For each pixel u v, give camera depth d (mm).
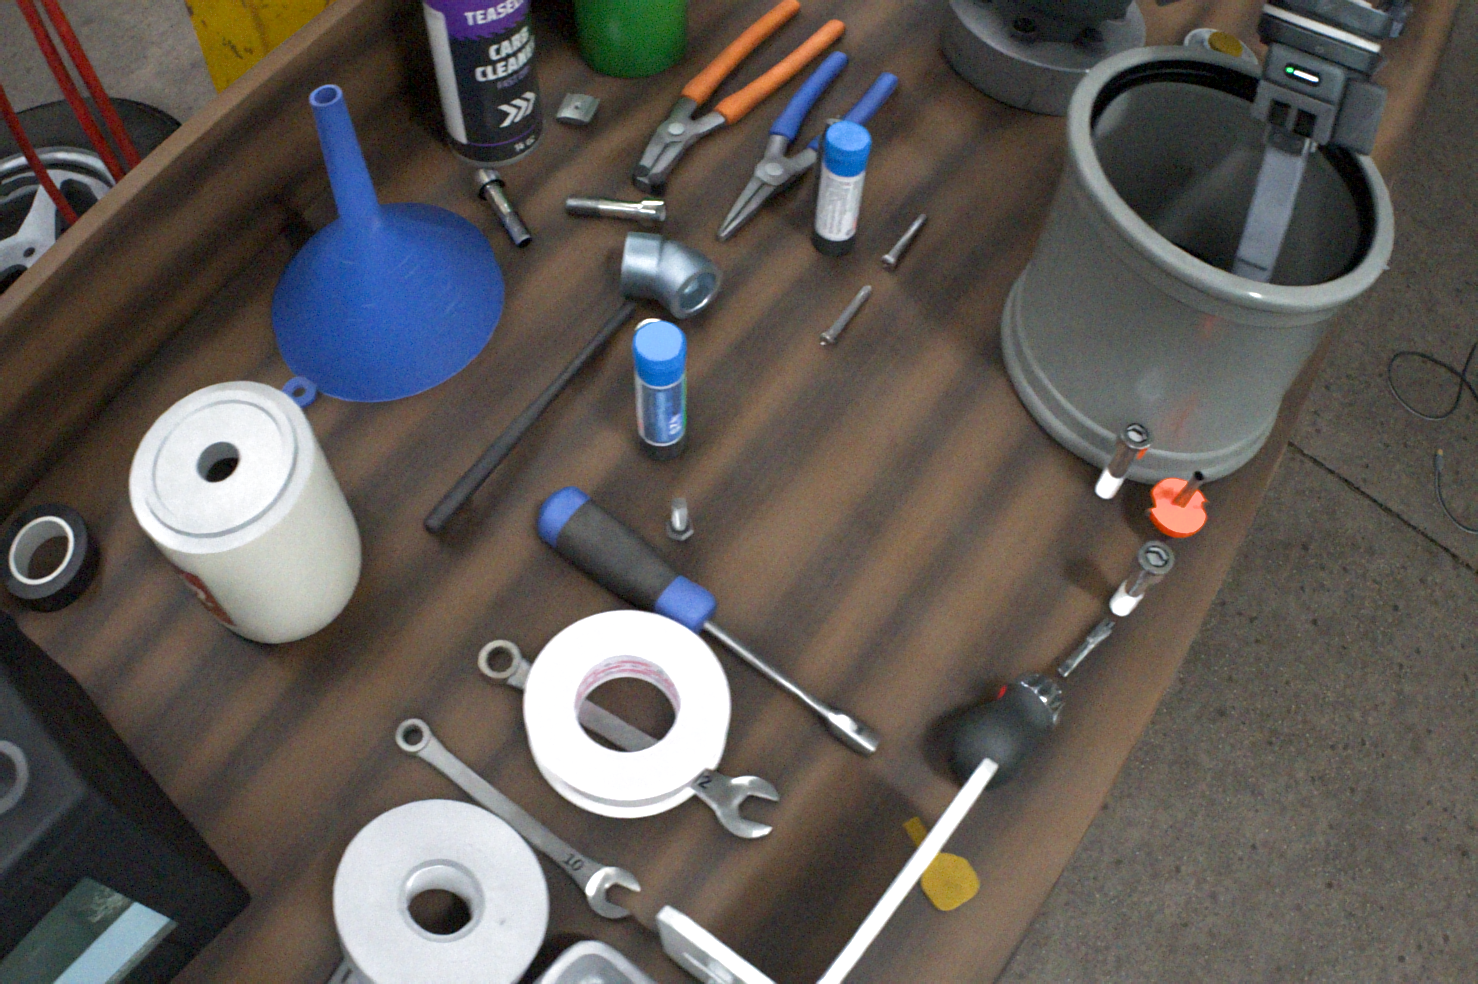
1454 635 1608
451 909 588
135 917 489
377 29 723
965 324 736
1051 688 605
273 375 718
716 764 617
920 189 782
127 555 666
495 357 722
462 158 788
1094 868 1474
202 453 550
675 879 596
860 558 669
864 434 702
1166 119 646
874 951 581
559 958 550
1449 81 2146
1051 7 747
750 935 584
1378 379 1798
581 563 647
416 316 689
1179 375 605
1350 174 584
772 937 584
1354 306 1860
